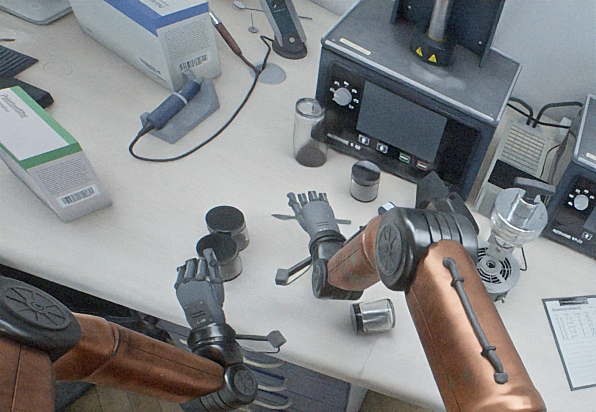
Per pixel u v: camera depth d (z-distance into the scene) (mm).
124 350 536
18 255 737
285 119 1061
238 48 1084
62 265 749
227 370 686
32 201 780
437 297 445
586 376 999
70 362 485
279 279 761
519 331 1001
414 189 1095
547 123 1307
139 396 1489
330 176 1026
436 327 439
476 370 402
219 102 1018
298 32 1123
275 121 1048
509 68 1093
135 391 573
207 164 932
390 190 1067
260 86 1083
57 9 972
